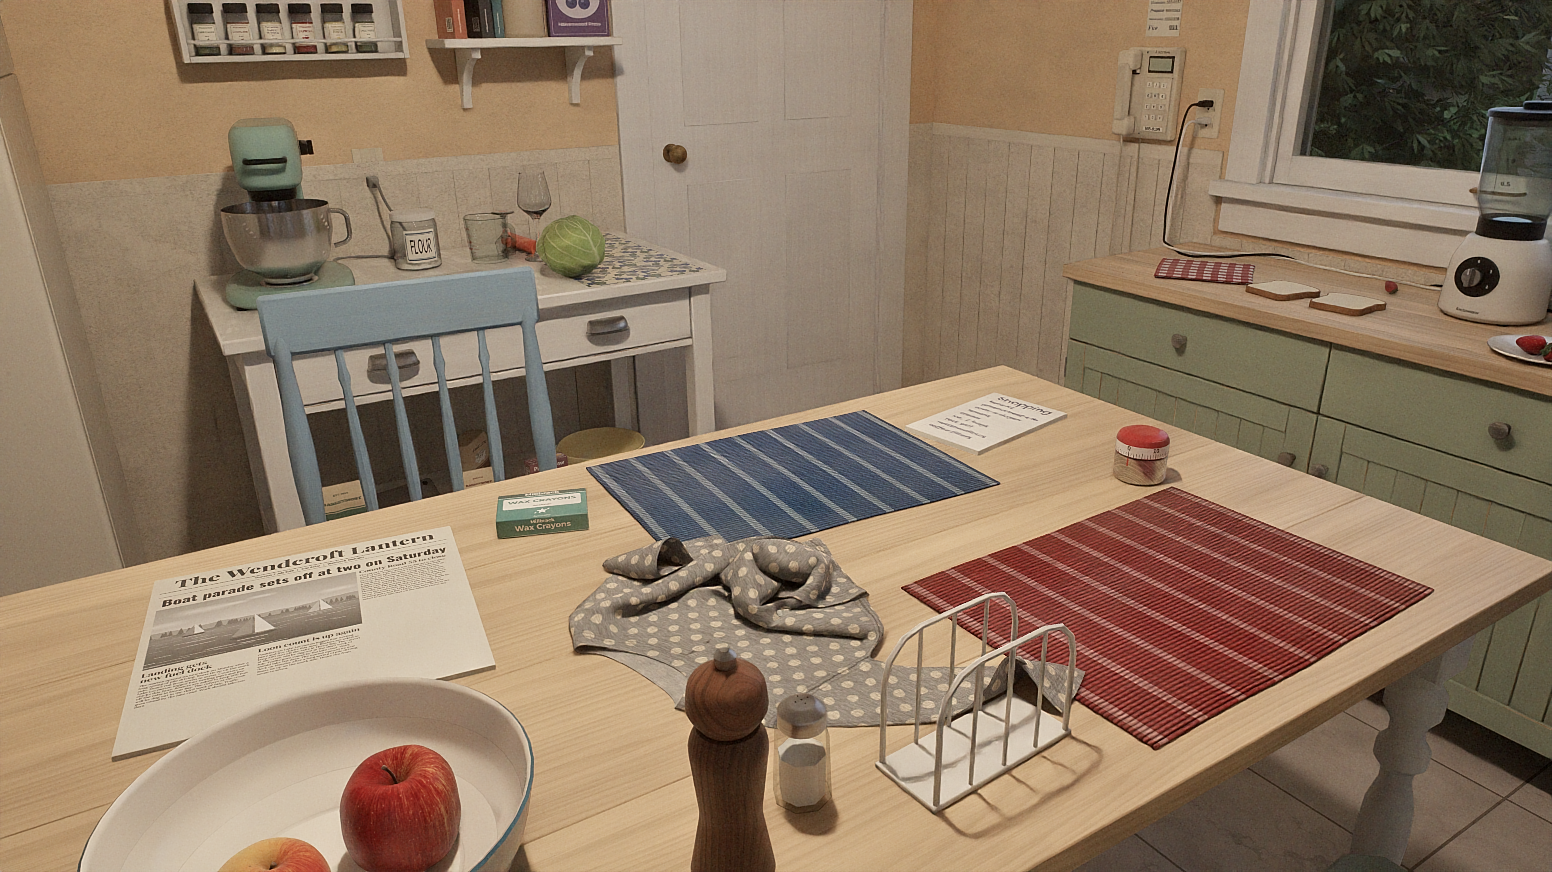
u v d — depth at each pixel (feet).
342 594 3.332
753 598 3.123
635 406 10.072
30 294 5.185
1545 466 5.345
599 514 3.901
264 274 6.756
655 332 7.687
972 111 10.455
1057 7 9.274
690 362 7.993
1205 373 6.987
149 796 2.181
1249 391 6.729
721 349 10.459
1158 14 8.407
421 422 8.977
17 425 5.324
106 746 2.655
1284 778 6.091
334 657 2.995
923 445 4.483
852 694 2.814
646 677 2.905
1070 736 2.649
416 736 2.504
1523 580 3.362
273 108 7.673
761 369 10.800
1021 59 9.760
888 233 11.047
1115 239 9.230
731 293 10.322
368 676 2.904
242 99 7.550
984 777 2.484
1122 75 8.517
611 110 9.063
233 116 7.552
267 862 2.002
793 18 9.769
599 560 3.561
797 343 10.948
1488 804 5.870
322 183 7.986
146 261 7.518
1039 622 3.139
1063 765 2.545
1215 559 3.496
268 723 2.411
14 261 5.110
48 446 5.425
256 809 2.349
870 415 4.838
